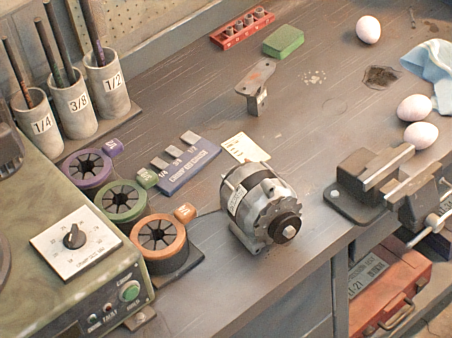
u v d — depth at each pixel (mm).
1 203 1616
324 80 1999
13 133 1576
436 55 1942
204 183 1814
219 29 2185
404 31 2090
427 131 1768
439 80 1934
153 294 1590
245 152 1859
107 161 1794
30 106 1823
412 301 2287
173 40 2111
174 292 1625
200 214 1754
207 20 2153
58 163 1901
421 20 2112
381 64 2014
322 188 1764
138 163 1880
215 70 2072
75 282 1463
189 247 1683
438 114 1874
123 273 1490
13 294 1460
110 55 1923
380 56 2035
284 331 1785
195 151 1865
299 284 1713
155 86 2057
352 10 2174
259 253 1666
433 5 2149
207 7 2131
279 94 1983
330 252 1678
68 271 1466
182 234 1630
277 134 1891
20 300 1450
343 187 1740
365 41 2051
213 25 2177
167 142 1916
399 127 1861
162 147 1906
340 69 2019
